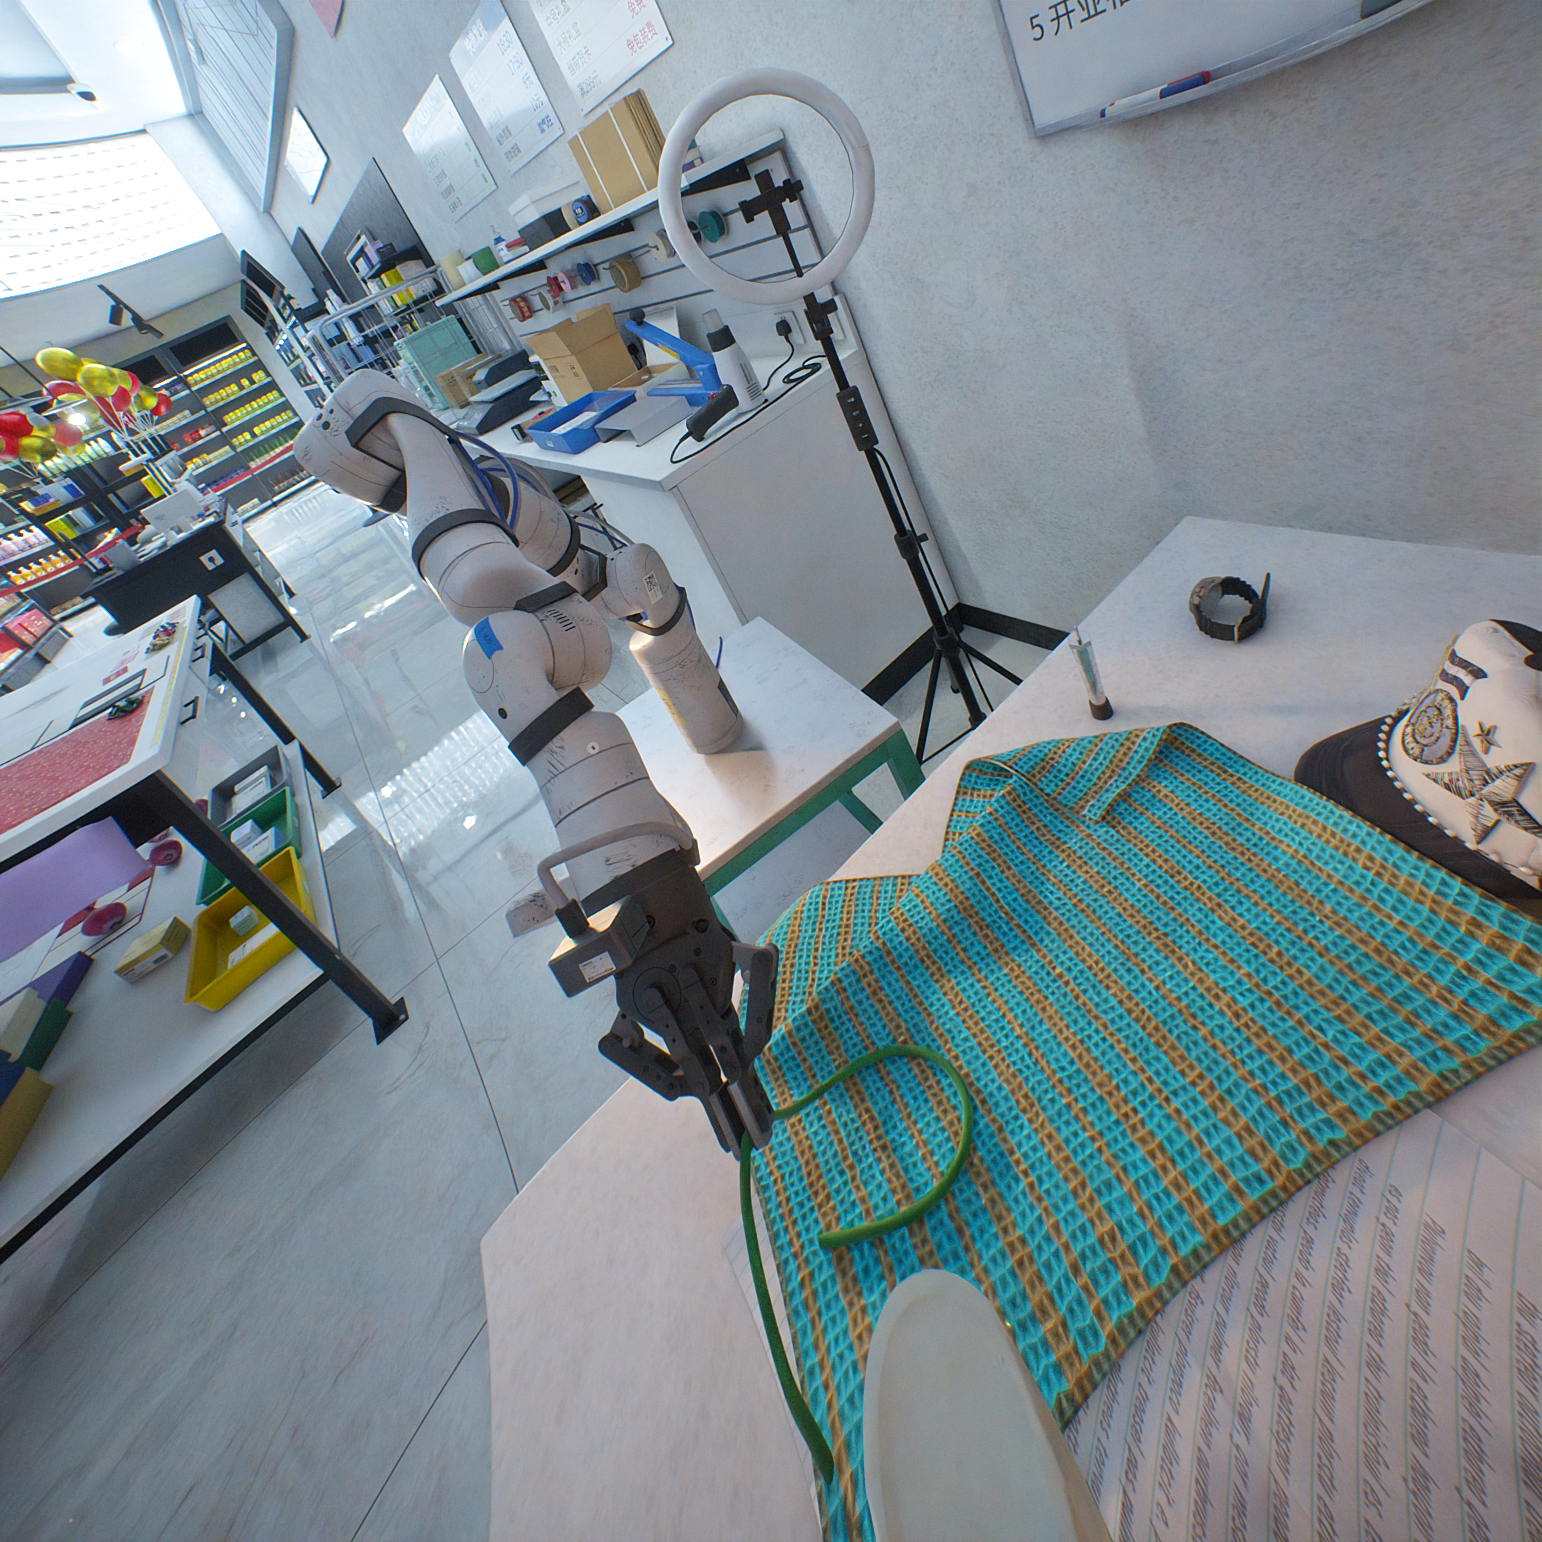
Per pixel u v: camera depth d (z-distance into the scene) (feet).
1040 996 1.871
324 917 6.184
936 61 4.359
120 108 21.056
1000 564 6.465
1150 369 4.442
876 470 4.610
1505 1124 1.503
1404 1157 1.486
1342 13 2.995
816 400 6.030
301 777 8.519
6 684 22.225
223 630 19.395
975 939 2.052
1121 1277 1.461
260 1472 4.379
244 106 18.186
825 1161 1.758
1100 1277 1.468
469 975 6.172
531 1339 1.776
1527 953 1.610
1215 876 1.941
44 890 4.710
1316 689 2.284
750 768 3.601
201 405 33.043
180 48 18.843
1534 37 2.842
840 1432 1.468
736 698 4.112
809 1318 1.575
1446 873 1.671
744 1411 1.554
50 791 5.059
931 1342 0.978
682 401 6.525
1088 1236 1.503
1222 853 1.983
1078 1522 0.898
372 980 6.566
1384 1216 1.450
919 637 7.006
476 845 7.595
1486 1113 1.512
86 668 7.939
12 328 25.169
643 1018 1.623
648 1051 1.637
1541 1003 1.588
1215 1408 1.380
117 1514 4.657
